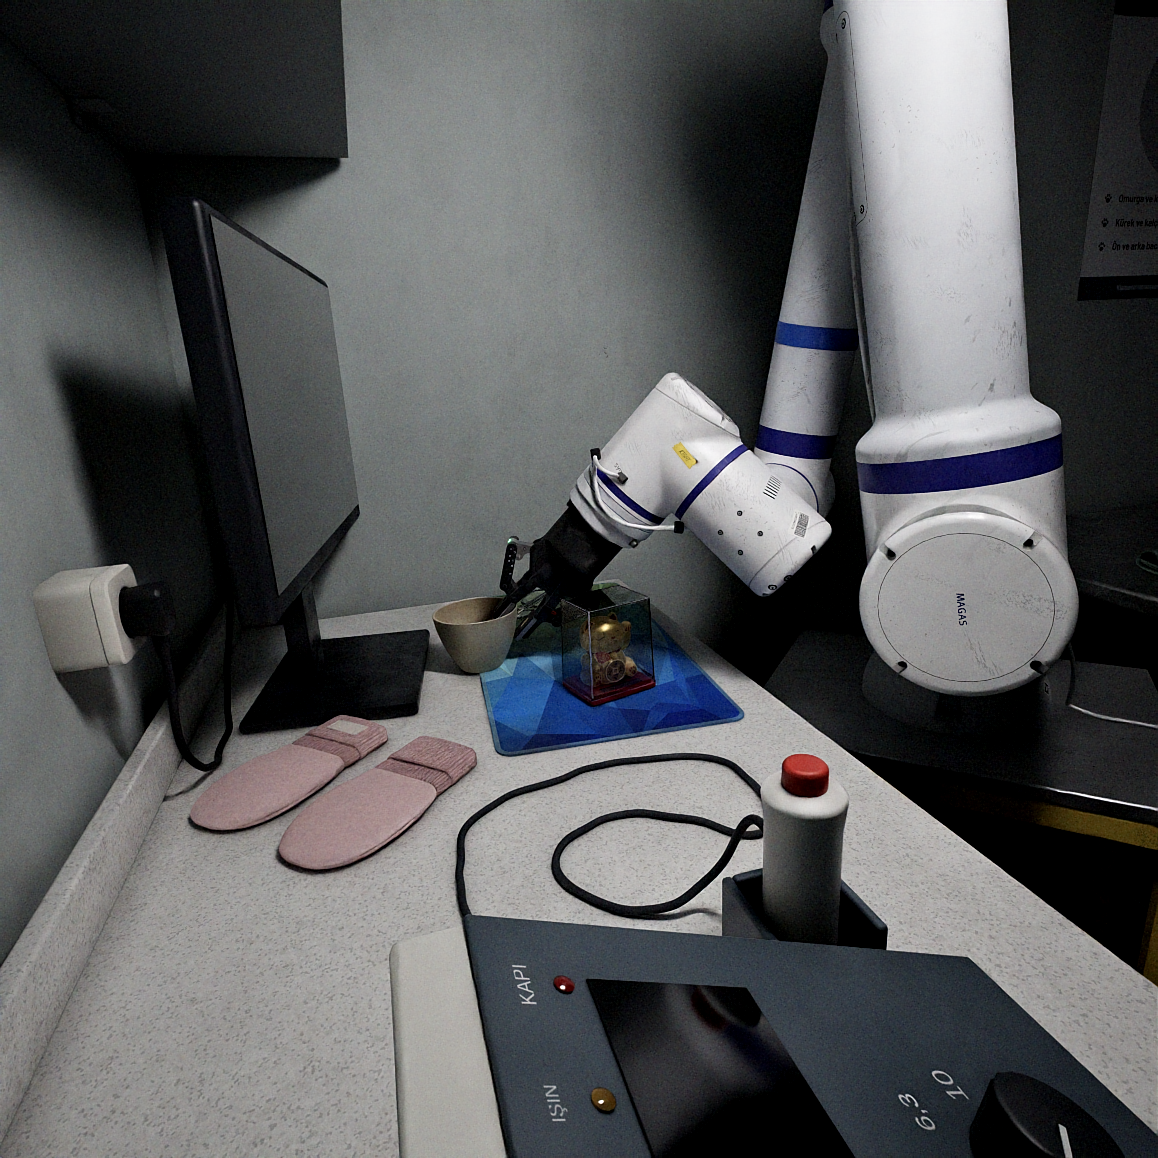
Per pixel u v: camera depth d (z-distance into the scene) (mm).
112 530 670
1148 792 664
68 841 507
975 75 515
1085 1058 355
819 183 708
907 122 532
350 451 999
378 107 966
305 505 714
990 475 555
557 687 799
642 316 1137
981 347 553
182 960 449
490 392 1102
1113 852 962
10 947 420
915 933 437
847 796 347
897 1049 284
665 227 1112
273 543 593
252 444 562
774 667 1379
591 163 1059
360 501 1089
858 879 485
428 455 1100
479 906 480
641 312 1135
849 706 859
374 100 963
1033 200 1279
